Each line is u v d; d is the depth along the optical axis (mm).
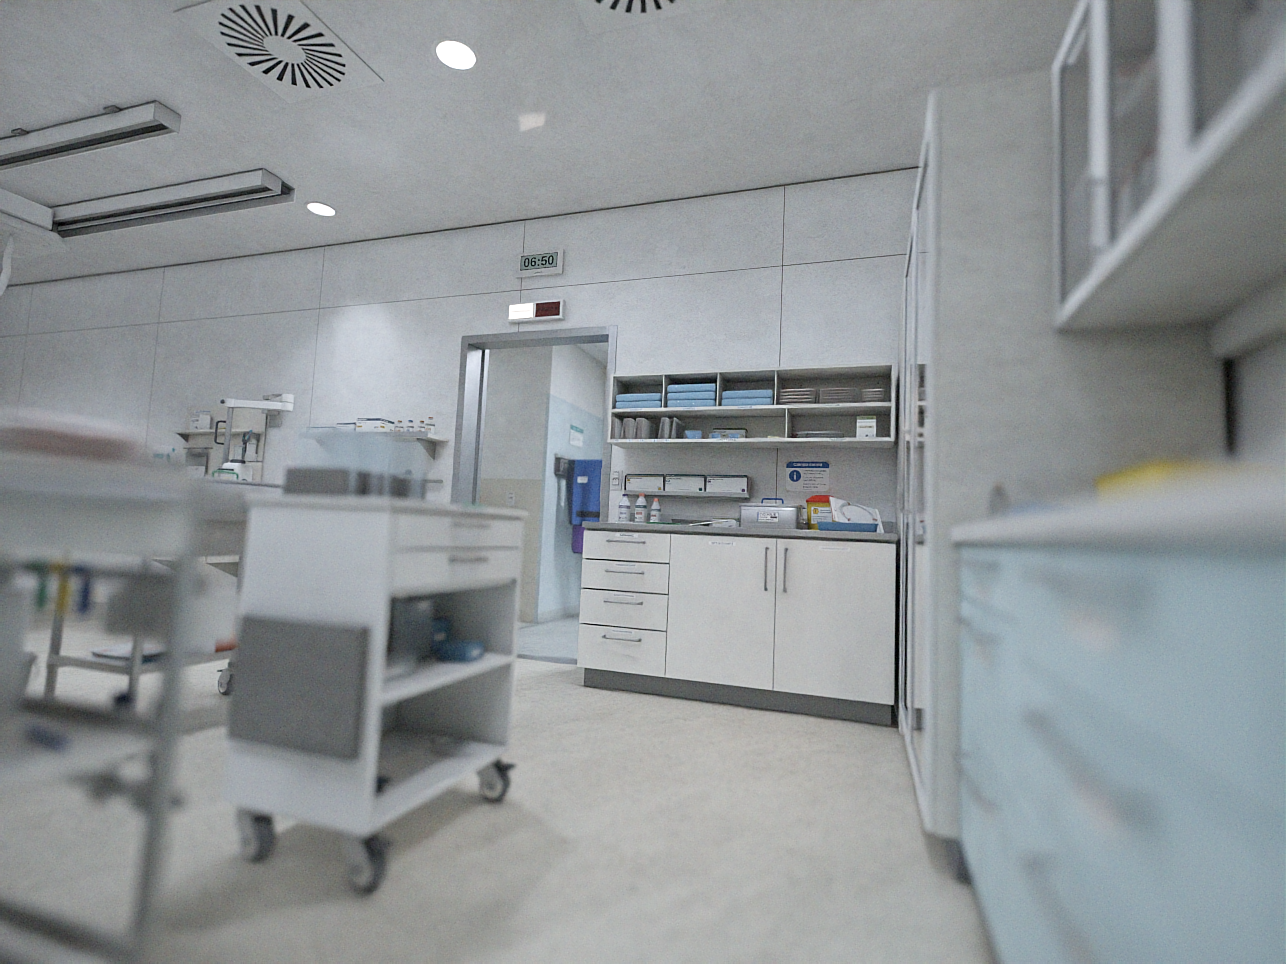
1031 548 993
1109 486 1512
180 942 1285
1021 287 1737
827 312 3776
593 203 4261
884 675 2994
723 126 3407
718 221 4048
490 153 3748
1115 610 661
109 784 1066
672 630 3341
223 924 1347
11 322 6324
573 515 6006
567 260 4375
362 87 3234
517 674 3757
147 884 968
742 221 3997
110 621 1118
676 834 1834
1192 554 509
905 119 3290
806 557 3156
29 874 1503
